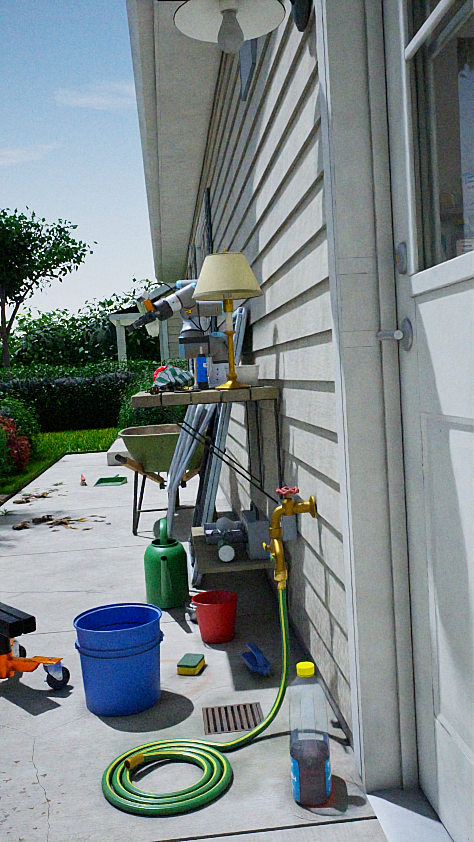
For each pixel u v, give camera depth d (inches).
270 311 100.86
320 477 76.11
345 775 66.39
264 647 98.22
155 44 136.31
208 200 199.76
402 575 61.99
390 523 61.75
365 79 59.88
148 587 118.35
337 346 62.55
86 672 81.59
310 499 77.87
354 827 58.85
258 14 67.78
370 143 60.21
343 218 60.34
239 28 65.59
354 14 59.51
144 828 60.38
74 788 66.94
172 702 83.36
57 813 63.22
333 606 72.44
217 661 94.42
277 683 86.71
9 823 62.19
